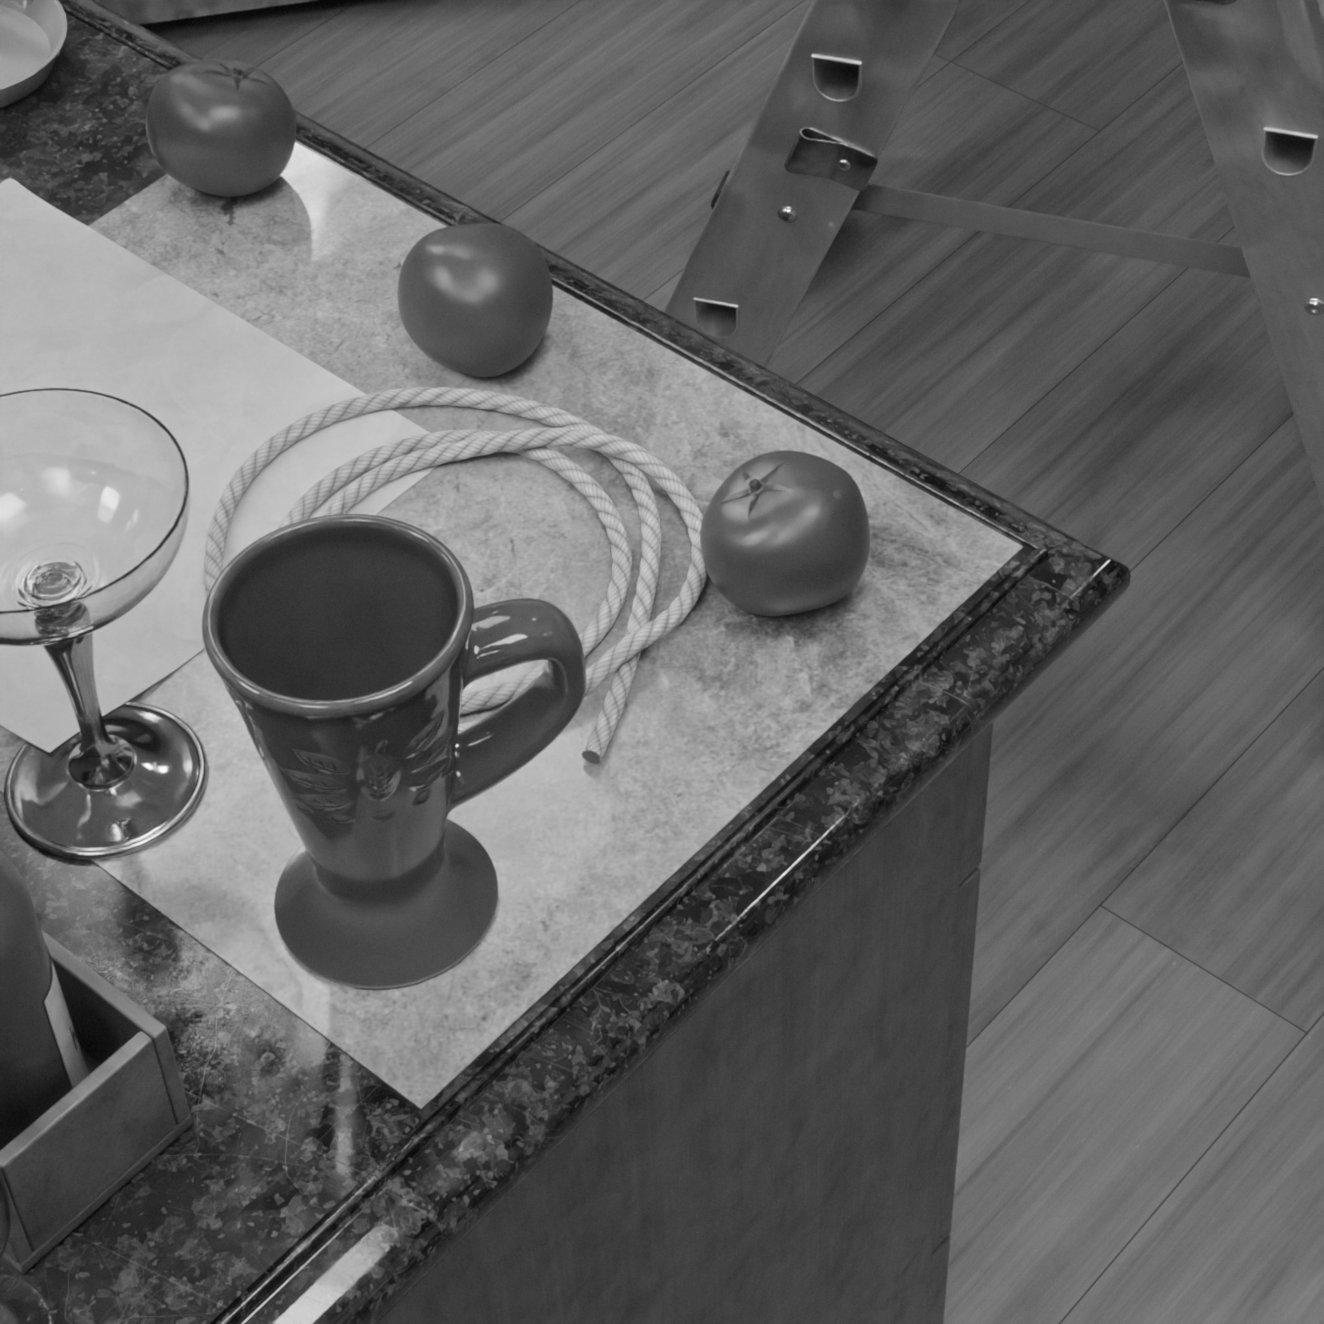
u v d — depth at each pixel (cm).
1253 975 207.5
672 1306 120.3
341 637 94.3
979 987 207.5
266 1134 93.7
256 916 99.6
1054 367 252.3
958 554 110.4
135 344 120.2
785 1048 116.1
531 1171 95.5
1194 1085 201.3
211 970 98.2
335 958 97.3
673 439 115.3
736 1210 120.7
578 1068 96.1
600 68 284.1
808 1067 119.2
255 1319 89.7
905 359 253.6
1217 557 236.0
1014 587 109.8
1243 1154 197.3
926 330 256.1
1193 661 228.3
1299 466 242.9
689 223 267.4
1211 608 232.1
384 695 86.3
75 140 130.0
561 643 91.8
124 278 123.1
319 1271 90.8
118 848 101.5
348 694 95.8
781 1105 118.9
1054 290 259.3
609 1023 97.1
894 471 113.8
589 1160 106.2
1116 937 210.2
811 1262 131.5
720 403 116.6
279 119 123.6
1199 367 251.7
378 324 120.6
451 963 97.7
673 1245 117.0
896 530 111.4
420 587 92.0
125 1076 89.4
